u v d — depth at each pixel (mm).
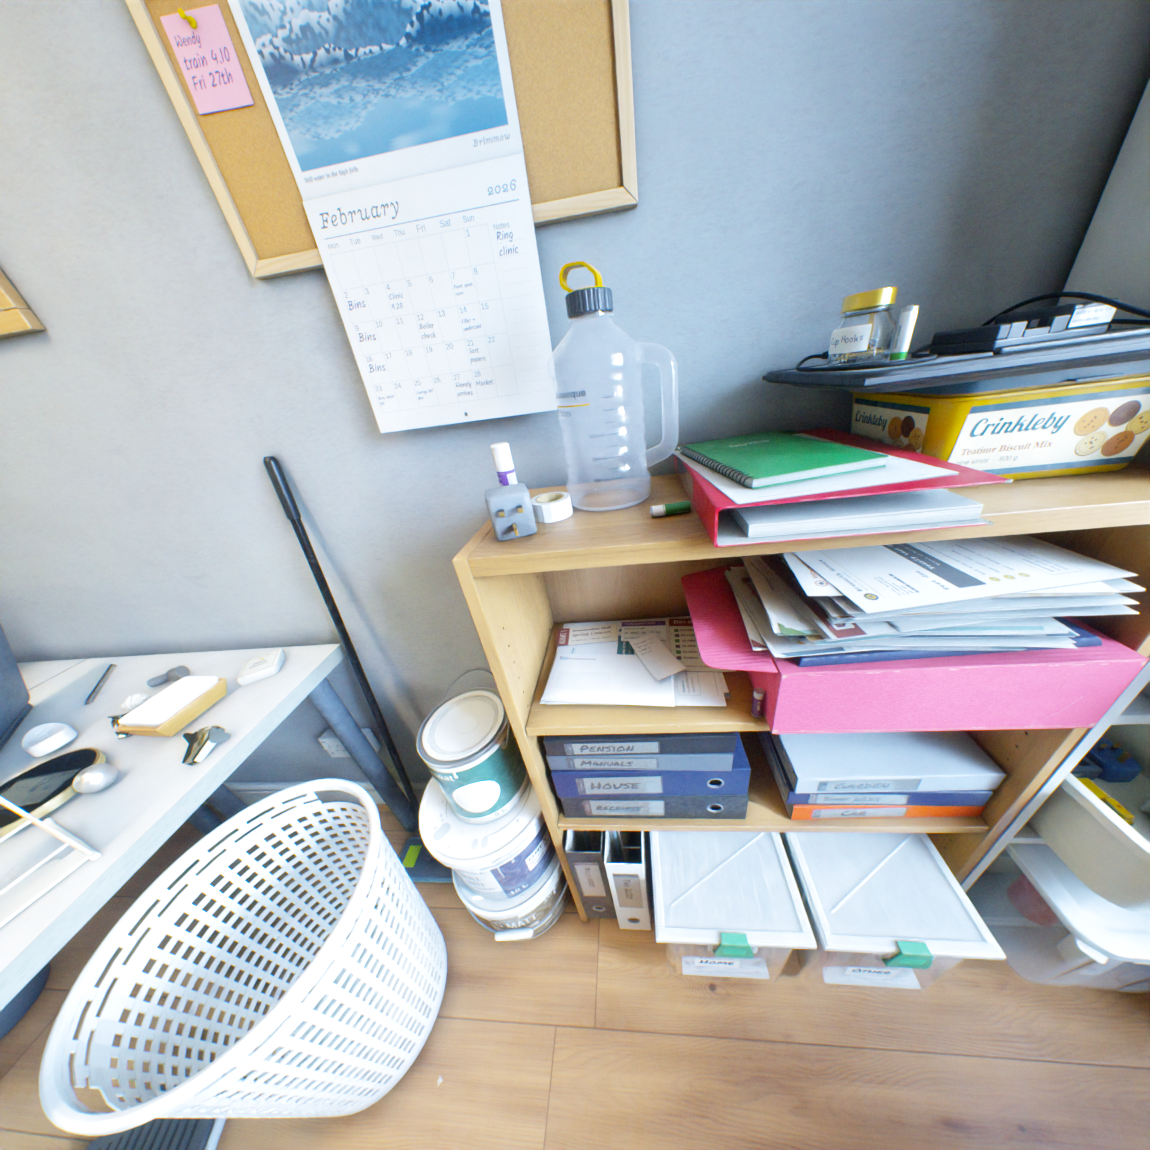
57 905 441
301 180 470
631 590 736
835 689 448
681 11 393
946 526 331
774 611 478
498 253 486
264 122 448
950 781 576
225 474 695
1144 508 334
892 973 642
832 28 392
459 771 640
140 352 597
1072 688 421
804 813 641
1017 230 460
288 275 532
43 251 537
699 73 413
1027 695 431
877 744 628
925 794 594
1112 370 337
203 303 557
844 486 340
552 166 451
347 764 1165
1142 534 398
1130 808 628
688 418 594
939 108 415
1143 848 461
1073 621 454
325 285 535
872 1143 621
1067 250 466
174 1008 874
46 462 706
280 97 435
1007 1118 626
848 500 373
